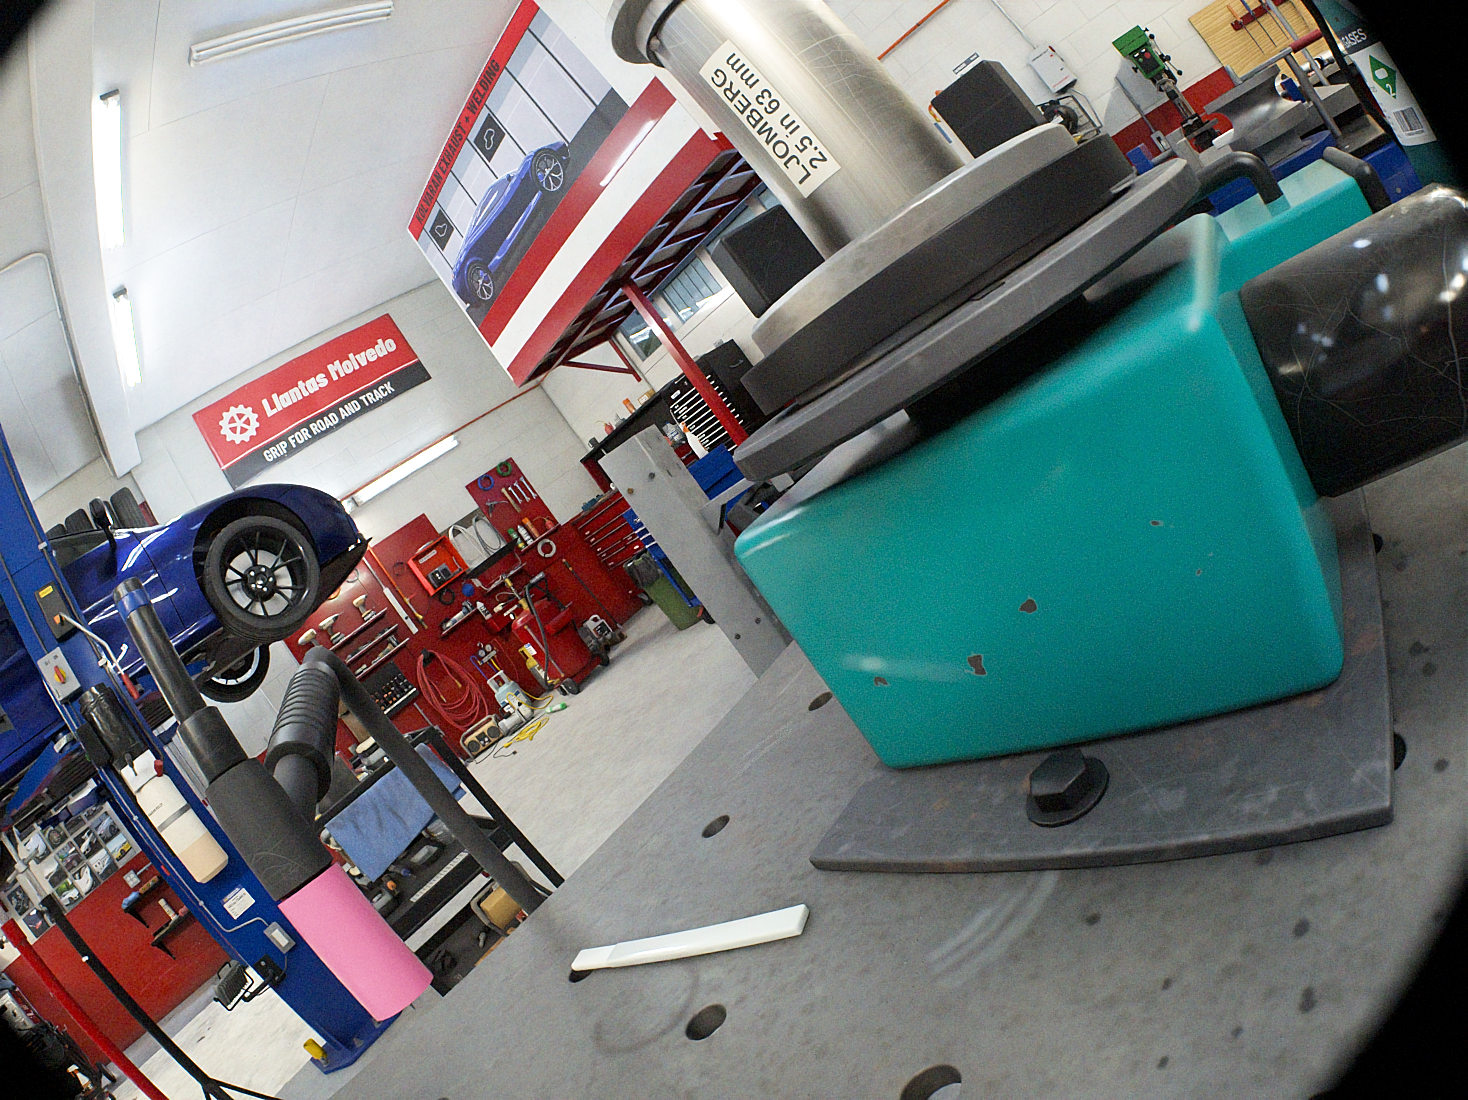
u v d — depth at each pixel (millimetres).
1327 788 123
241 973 1980
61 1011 3406
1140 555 168
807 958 221
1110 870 168
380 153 4704
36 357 3399
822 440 194
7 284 2671
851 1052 168
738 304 5870
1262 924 115
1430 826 93
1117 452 159
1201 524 152
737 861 312
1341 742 129
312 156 4140
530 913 424
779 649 1908
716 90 224
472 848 418
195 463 5676
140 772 2003
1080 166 167
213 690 4299
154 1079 2730
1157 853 156
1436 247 109
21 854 3735
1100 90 3271
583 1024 253
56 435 4276
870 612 240
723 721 490
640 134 4110
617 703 4779
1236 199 999
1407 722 120
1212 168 478
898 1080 149
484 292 5866
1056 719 212
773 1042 190
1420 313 117
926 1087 148
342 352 6788
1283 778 138
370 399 6837
